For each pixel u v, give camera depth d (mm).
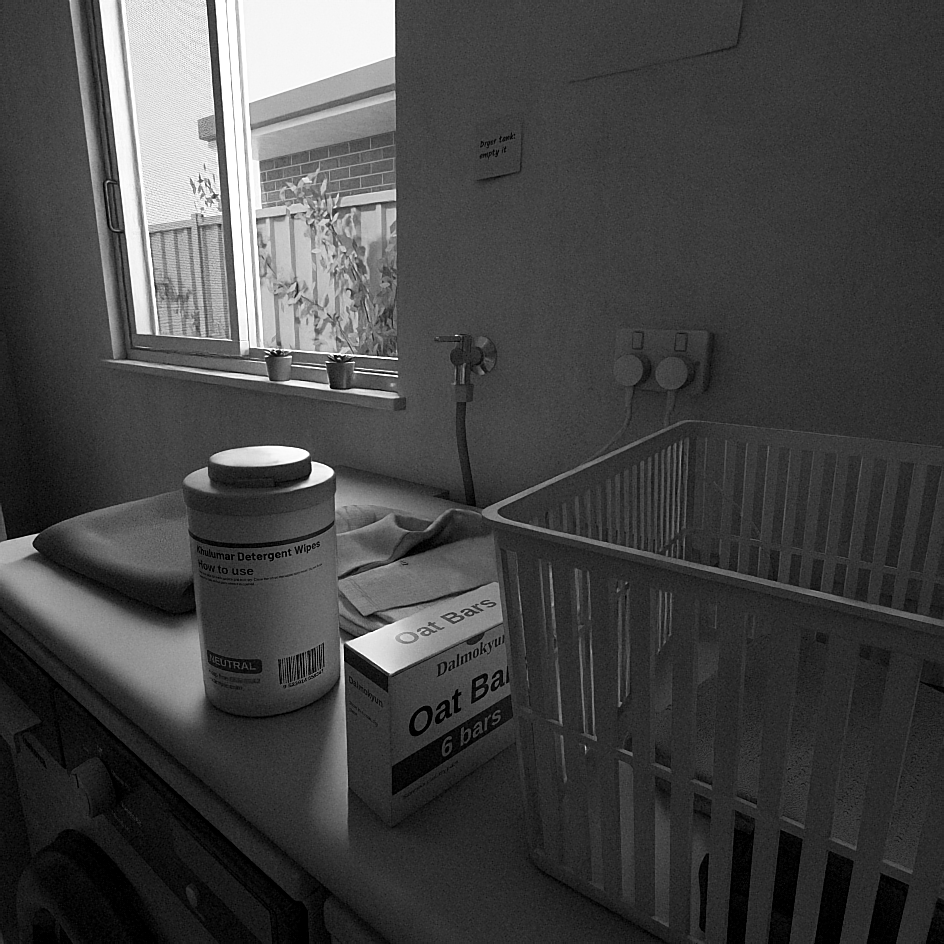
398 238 994
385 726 332
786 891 280
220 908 438
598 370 825
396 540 683
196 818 443
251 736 420
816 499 500
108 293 1660
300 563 422
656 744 374
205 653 440
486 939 286
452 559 665
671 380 712
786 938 267
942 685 499
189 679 483
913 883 209
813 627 203
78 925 551
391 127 4326
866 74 596
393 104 3856
